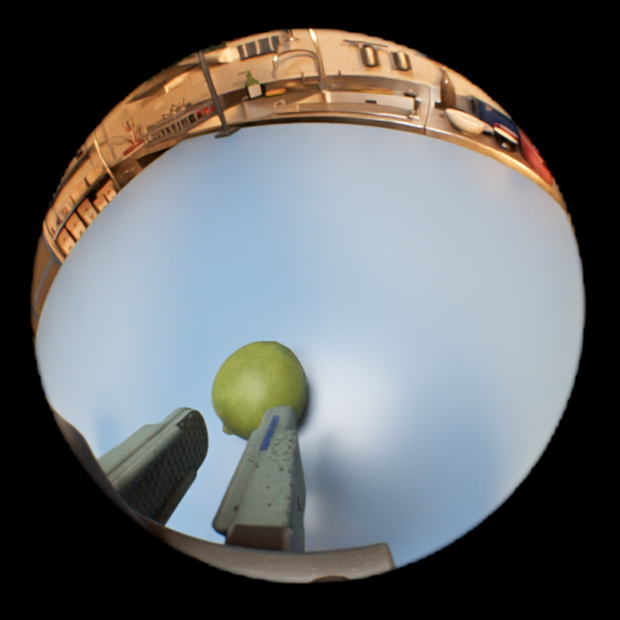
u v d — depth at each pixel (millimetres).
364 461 145
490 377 155
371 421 160
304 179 334
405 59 520
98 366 223
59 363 241
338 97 878
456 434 140
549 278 183
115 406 192
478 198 265
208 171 426
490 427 134
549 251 200
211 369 201
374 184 303
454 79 510
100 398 199
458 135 448
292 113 666
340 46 619
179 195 394
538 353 149
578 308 146
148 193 454
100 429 177
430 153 344
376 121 539
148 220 372
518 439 118
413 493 124
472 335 176
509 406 137
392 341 188
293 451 61
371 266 230
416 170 313
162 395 193
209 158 474
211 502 138
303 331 206
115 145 1330
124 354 225
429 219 253
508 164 409
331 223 271
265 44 630
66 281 368
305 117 615
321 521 124
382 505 124
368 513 122
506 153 402
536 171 361
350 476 141
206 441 99
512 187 277
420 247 233
